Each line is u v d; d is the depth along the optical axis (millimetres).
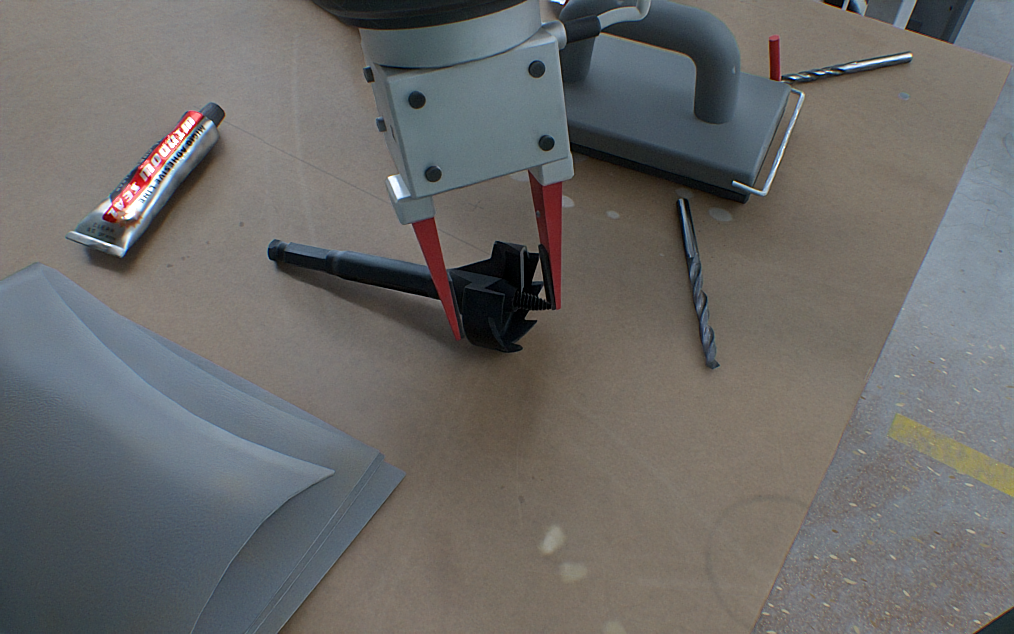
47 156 489
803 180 472
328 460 358
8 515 300
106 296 426
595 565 340
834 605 1166
